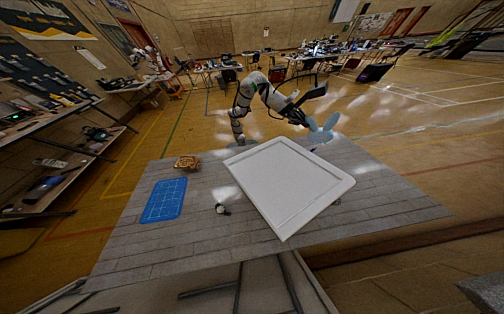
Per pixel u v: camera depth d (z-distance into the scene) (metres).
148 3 5.289
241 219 0.516
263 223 0.498
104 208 1.234
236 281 0.568
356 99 2.584
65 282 0.852
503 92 2.300
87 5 2.482
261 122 2.211
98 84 2.195
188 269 0.415
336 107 2.397
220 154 0.819
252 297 0.494
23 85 1.414
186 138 2.030
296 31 9.727
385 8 9.343
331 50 3.551
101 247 0.989
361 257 0.729
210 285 0.594
